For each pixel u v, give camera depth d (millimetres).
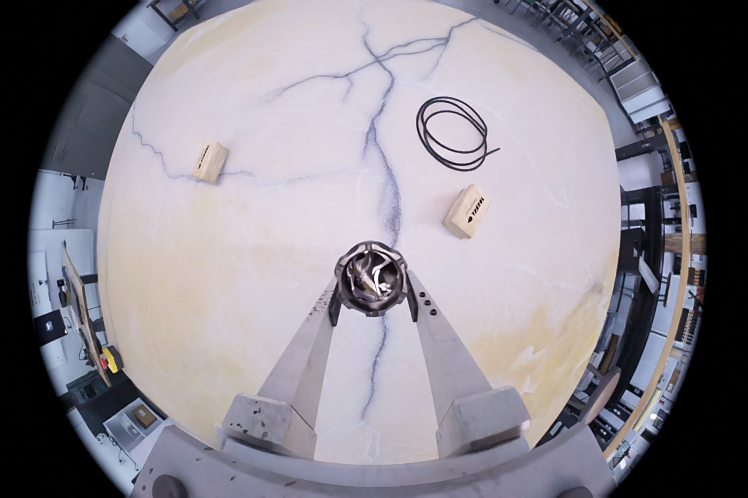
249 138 218
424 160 221
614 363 1097
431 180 222
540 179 220
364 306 81
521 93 209
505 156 219
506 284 231
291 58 207
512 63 202
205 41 193
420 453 254
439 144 216
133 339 245
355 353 237
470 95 212
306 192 224
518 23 804
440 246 228
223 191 223
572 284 231
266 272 230
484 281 230
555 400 250
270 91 213
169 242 228
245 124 216
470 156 220
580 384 670
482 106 213
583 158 214
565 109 207
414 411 244
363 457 254
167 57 189
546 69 199
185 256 229
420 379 240
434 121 217
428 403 243
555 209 223
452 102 210
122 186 219
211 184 222
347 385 240
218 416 252
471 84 210
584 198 220
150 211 224
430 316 63
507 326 235
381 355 237
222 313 235
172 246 228
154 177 220
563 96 204
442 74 210
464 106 214
